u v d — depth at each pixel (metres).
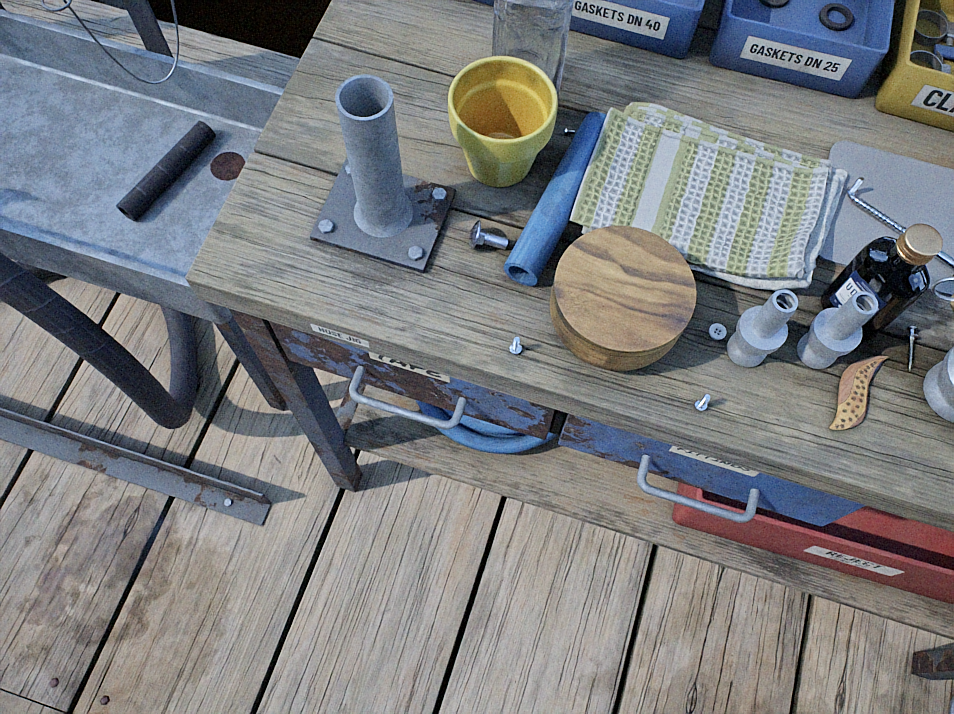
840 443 0.729
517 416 0.873
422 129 0.845
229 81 1.266
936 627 1.286
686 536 1.328
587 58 0.888
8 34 1.339
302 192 0.812
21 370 1.668
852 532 1.331
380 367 0.868
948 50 0.892
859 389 0.741
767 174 0.805
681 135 0.820
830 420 0.737
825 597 1.305
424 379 0.859
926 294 0.790
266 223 0.797
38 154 1.328
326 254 0.786
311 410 1.138
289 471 1.605
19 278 1.071
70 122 1.353
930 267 0.796
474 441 1.328
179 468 1.523
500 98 0.798
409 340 0.754
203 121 1.363
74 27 1.817
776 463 0.728
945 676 1.424
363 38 0.889
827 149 0.852
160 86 1.338
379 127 0.649
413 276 0.779
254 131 1.358
